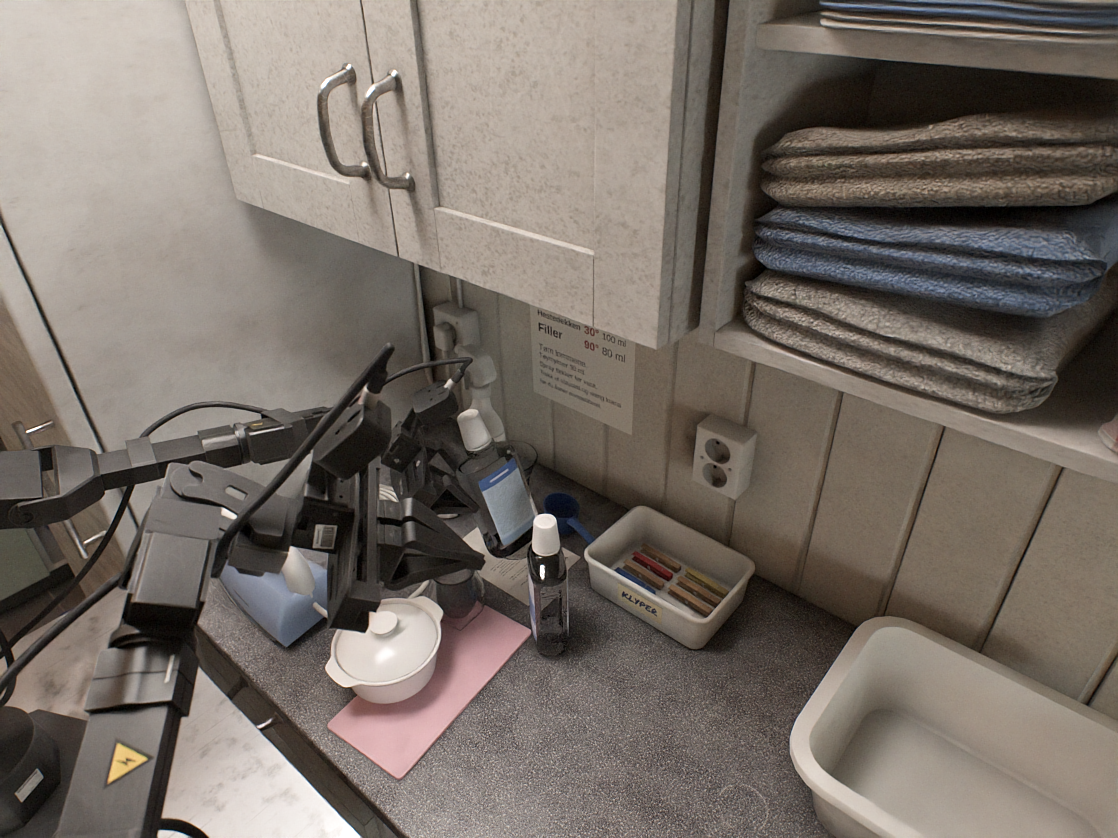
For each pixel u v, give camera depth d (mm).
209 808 849
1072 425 514
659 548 1175
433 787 865
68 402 972
